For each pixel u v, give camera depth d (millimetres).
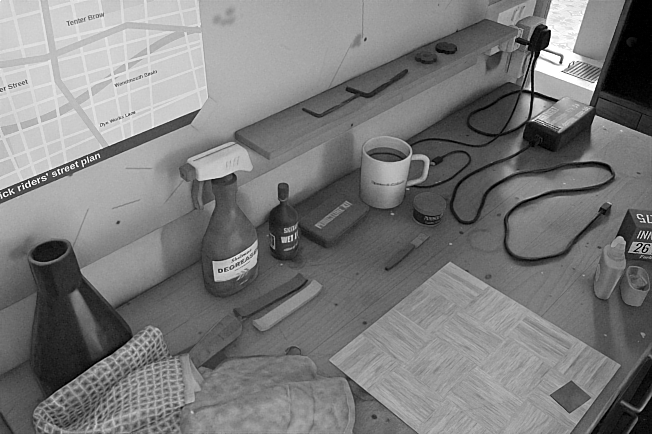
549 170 1123
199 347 745
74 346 650
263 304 841
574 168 1135
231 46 729
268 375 686
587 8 2683
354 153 1089
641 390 1808
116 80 637
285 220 871
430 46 1029
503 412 724
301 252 935
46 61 575
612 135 1232
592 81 2482
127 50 630
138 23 625
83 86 614
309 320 829
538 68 2572
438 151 1168
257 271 882
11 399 721
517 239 973
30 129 595
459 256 938
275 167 896
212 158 728
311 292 861
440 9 1014
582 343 809
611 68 1711
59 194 654
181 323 819
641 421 1726
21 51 554
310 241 955
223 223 792
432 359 781
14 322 729
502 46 1205
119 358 669
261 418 605
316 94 885
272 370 697
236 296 860
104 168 680
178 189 776
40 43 563
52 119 606
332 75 891
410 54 1002
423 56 983
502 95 1341
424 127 1230
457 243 961
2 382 739
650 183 1104
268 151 765
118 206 719
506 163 1142
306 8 790
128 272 826
